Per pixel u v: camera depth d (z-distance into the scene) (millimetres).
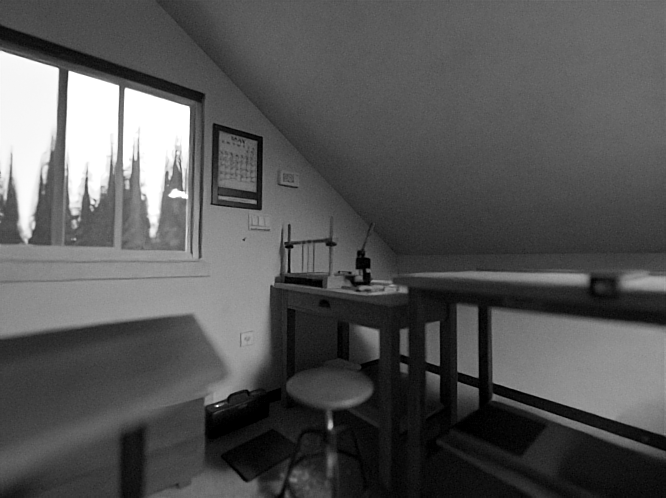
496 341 2128
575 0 909
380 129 1666
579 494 844
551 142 1303
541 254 1927
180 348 629
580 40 981
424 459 1087
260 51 1586
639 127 1110
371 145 1798
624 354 1614
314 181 2255
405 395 1452
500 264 2120
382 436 1260
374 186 2118
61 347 631
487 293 838
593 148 1245
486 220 1897
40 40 1313
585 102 1121
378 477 1300
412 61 1279
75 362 540
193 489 1226
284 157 2096
